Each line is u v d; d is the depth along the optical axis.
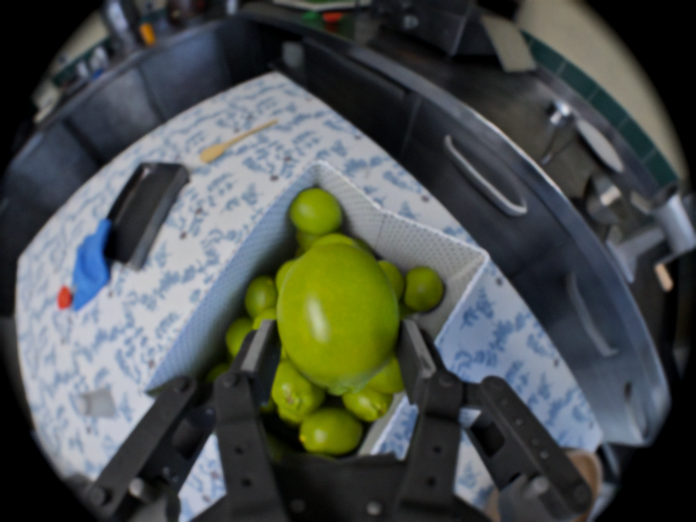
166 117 1.043
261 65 1.163
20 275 0.378
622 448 0.407
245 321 0.298
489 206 0.550
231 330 0.289
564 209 0.351
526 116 0.435
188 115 0.622
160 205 0.439
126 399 0.320
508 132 0.393
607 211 0.272
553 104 0.422
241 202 0.490
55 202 0.791
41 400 0.260
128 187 0.475
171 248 0.444
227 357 0.329
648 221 0.361
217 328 0.288
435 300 0.306
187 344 0.225
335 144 0.563
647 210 0.209
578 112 0.520
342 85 0.726
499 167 0.459
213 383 0.076
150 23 0.771
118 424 0.295
